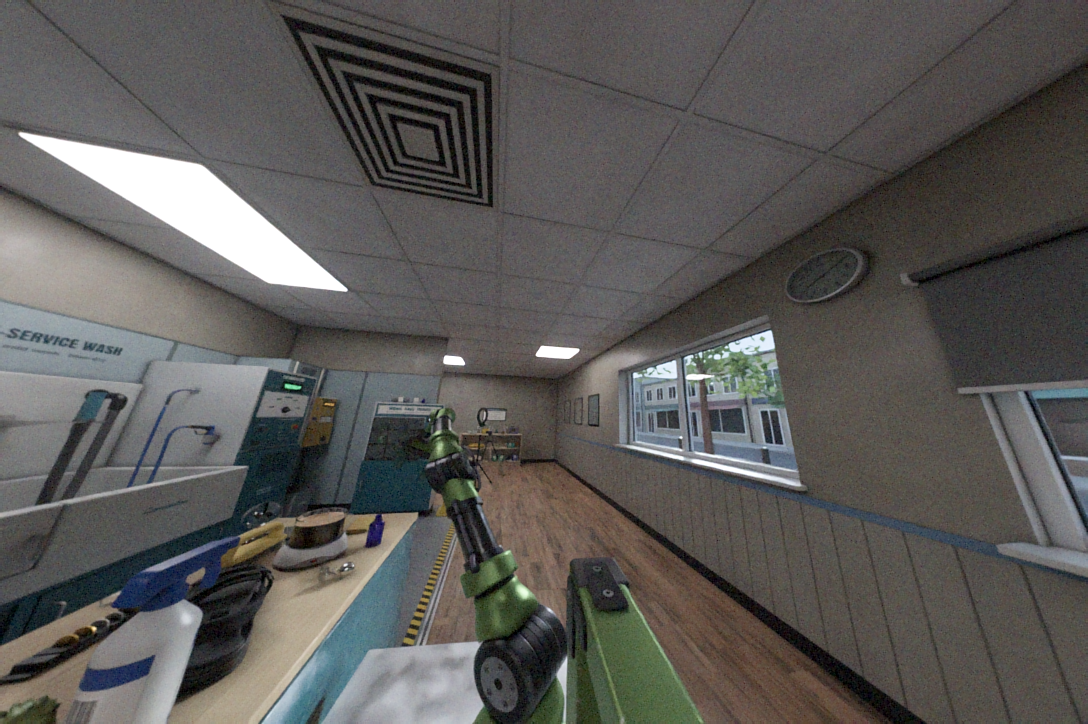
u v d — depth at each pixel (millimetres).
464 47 749
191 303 2087
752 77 799
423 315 2789
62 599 1076
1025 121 824
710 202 1257
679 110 886
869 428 1094
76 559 1095
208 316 2216
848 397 1170
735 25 696
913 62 757
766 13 674
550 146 1019
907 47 727
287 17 703
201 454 1801
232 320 2414
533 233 1502
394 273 1971
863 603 1053
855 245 1202
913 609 932
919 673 905
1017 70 768
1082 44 713
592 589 150
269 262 1850
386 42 741
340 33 729
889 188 1111
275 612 468
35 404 1403
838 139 966
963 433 874
